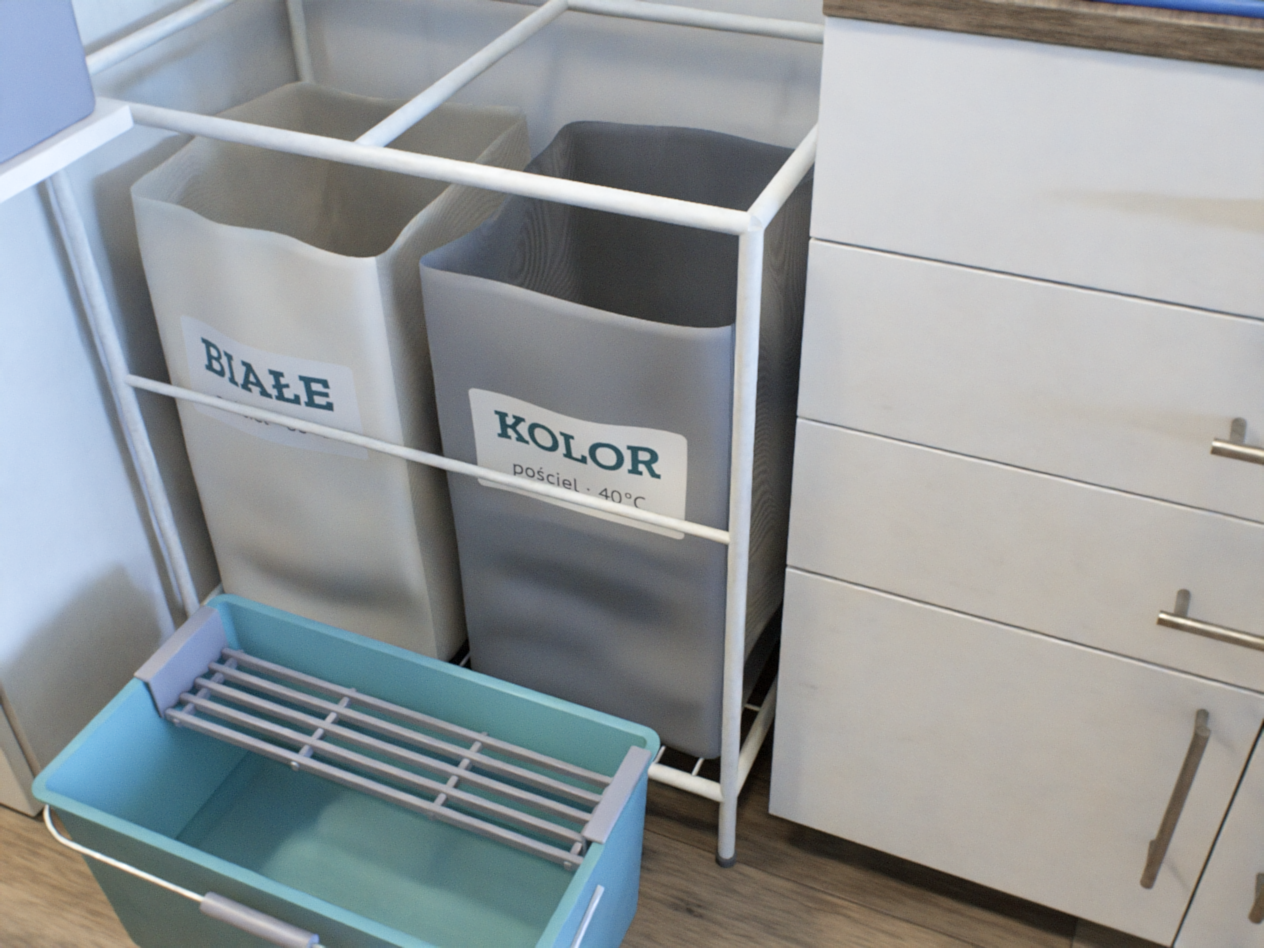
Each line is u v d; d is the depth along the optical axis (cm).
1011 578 100.5
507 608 128.6
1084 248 83.1
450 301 107.4
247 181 139.0
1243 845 106.6
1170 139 77.2
